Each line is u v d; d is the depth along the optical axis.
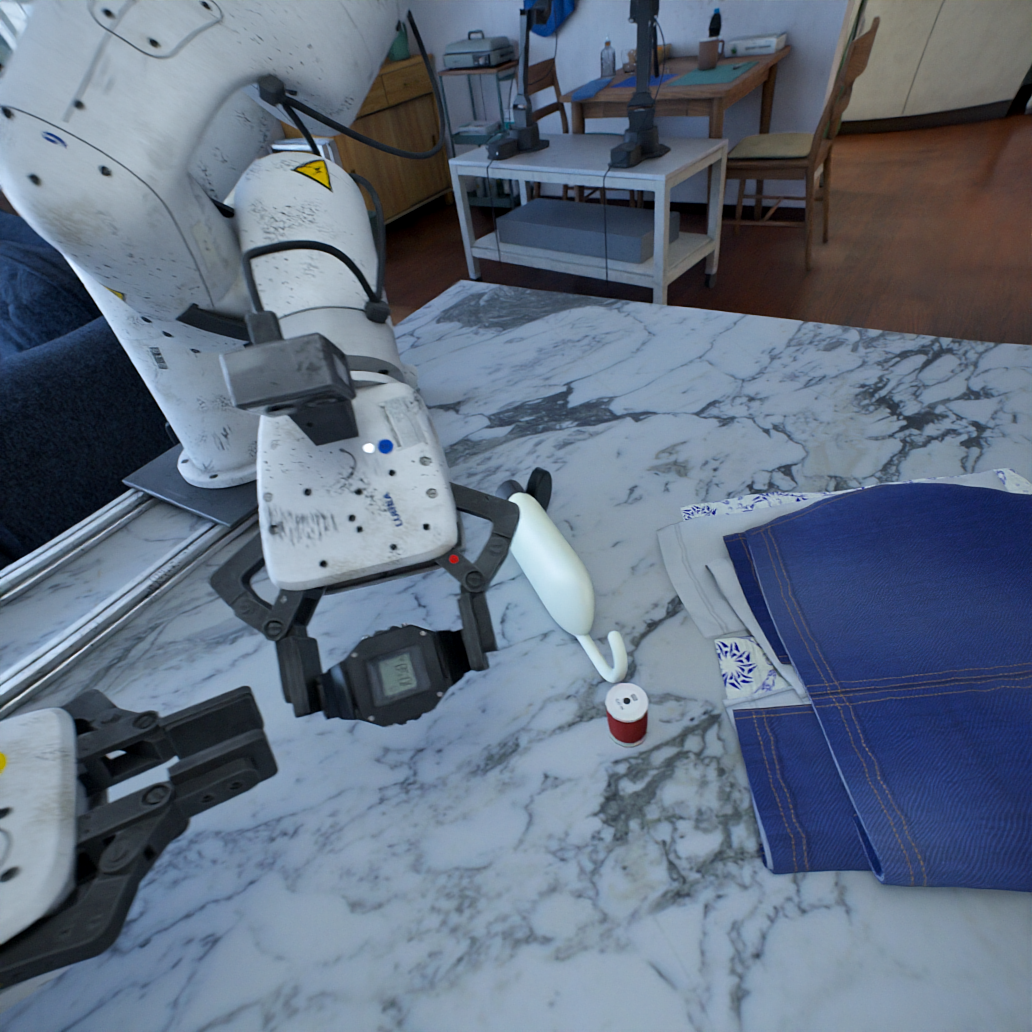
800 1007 0.311
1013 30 3.753
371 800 0.409
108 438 1.461
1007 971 0.318
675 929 0.338
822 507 0.509
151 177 0.298
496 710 0.446
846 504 0.503
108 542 0.642
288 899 0.371
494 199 3.788
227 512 0.611
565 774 0.406
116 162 0.293
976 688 0.392
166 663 0.515
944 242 2.853
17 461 1.321
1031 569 0.458
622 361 0.793
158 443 1.568
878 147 4.000
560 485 0.625
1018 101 4.093
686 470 0.619
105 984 0.357
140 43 0.301
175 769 0.275
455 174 2.740
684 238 2.680
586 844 0.374
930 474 0.573
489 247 2.891
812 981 0.317
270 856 0.391
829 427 0.642
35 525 1.379
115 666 0.519
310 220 0.340
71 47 0.299
